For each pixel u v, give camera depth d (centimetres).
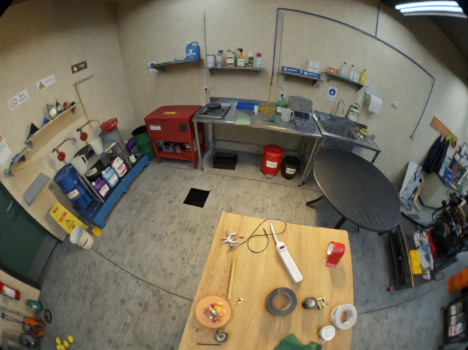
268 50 157.5
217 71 192.9
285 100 203.8
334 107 188.0
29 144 77.4
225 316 50.0
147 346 79.6
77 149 160.8
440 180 134.6
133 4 106.2
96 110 177.8
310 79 171.3
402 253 104.3
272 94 202.3
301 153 261.1
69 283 100.9
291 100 177.8
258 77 188.5
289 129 167.5
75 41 82.5
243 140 271.3
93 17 81.3
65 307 75.9
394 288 93.0
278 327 47.4
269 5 109.3
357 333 79.0
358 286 118.3
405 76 103.1
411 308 69.4
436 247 77.1
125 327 88.5
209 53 174.0
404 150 181.7
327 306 51.2
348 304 46.3
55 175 123.3
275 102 209.0
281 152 216.0
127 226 174.0
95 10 74.6
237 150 289.6
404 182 203.1
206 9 123.8
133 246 156.0
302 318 49.1
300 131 165.8
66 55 82.6
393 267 121.6
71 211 159.5
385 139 187.3
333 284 58.7
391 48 87.8
